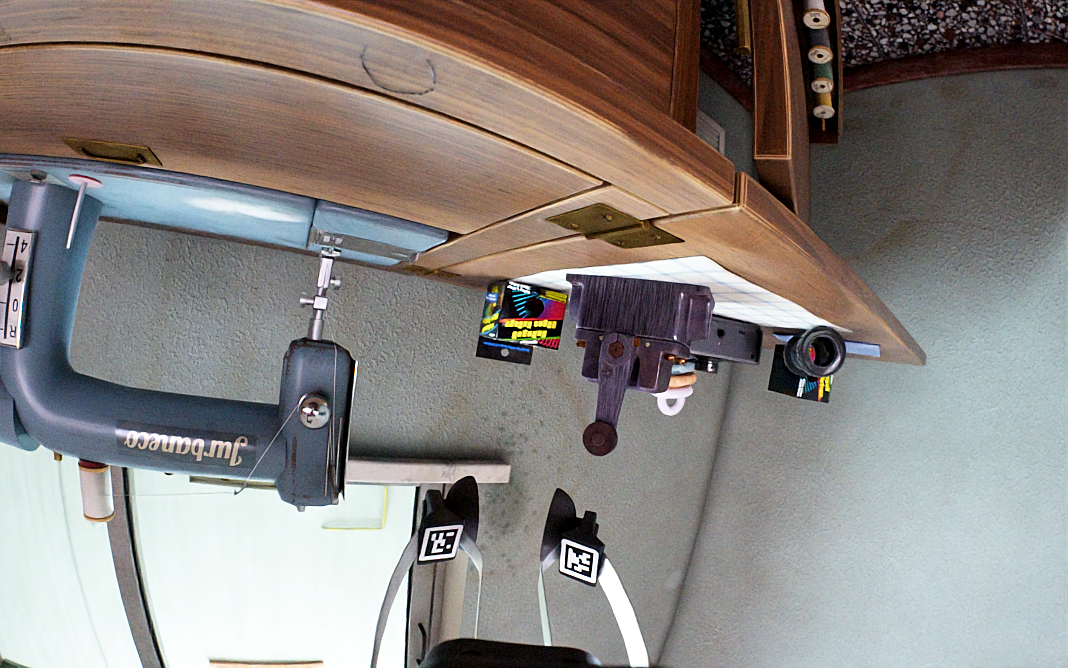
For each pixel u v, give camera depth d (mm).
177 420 230
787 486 853
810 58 357
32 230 135
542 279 398
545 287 449
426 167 161
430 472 589
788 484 852
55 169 121
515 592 729
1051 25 241
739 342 426
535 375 707
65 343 185
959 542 510
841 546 717
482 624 696
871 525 673
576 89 104
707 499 1027
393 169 166
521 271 378
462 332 629
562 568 183
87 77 64
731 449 994
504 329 430
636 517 885
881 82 684
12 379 138
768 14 144
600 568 176
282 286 482
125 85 77
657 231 199
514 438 696
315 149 146
